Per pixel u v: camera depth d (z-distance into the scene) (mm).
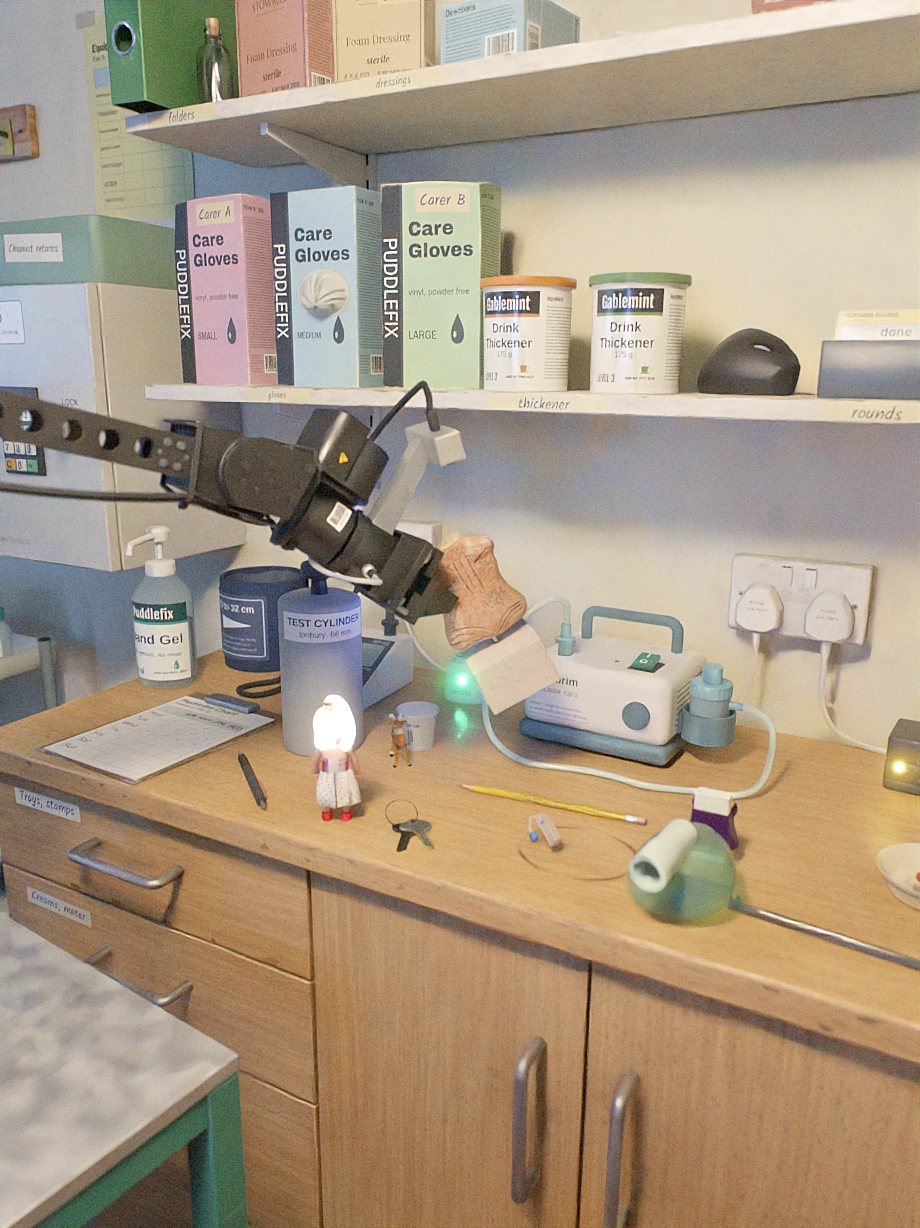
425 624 1325
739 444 1065
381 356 1122
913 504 993
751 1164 704
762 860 807
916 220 936
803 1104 673
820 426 1020
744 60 817
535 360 958
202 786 938
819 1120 670
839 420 795
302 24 1010
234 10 1137
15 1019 772
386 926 830
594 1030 747
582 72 855
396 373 1072
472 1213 856
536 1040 770
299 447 790
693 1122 721
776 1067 677
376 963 845
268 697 1192
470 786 930
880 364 818
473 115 1004
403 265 1039
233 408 1387
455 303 1027
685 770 986
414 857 806
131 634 1625
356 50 982
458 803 907
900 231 944
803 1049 664
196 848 929
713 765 1000
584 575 1192
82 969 836
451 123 1037
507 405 938
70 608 1687
